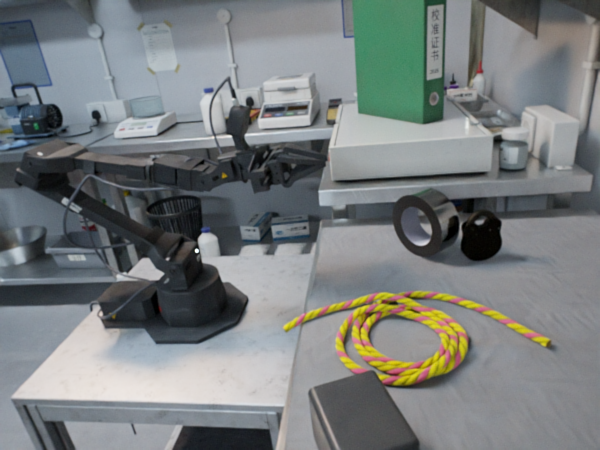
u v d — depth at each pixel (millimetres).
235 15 2116
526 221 968
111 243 2041
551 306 698
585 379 561
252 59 2190
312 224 2413
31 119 2048
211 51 2197
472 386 569
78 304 2304
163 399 721
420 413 540
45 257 2385
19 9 2220
